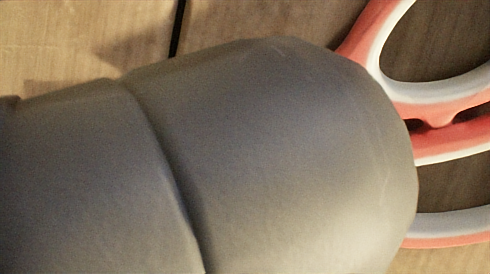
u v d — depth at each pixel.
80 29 0.174
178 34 0.183
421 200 0.176
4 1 0.175
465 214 0.169
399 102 0.156
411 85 0.159
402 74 0.165
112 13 0.171
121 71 0.177
